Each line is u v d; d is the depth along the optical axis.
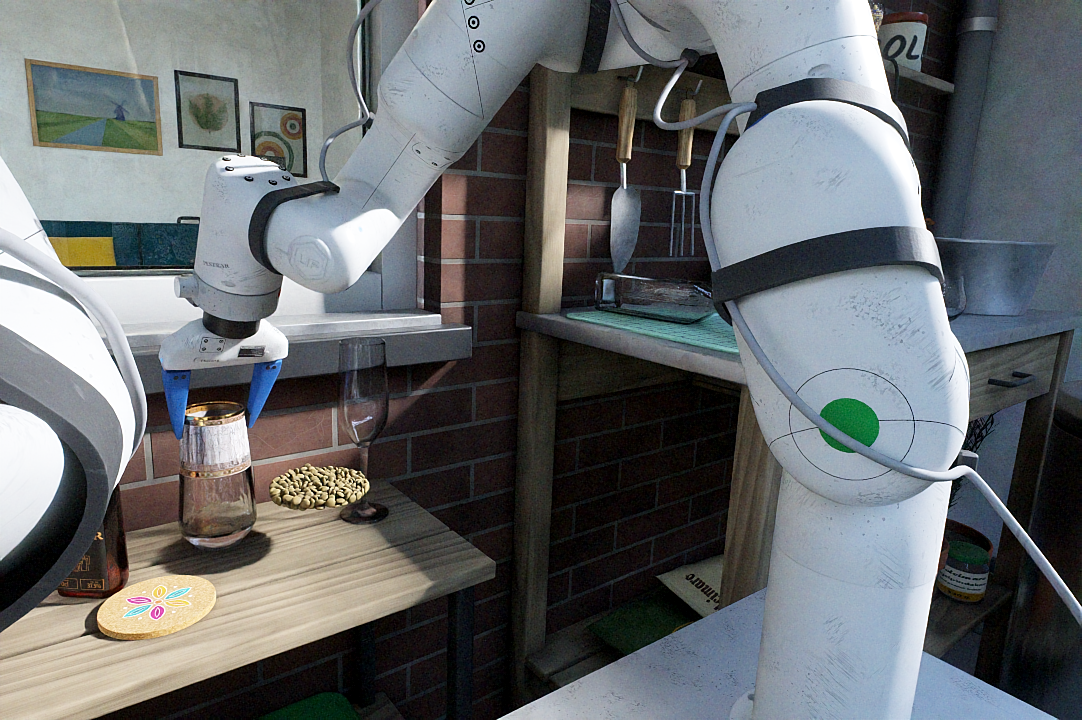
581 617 1.286
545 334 1.038
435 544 0.761
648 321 0.976
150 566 0.698
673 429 1.352
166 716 0.841
